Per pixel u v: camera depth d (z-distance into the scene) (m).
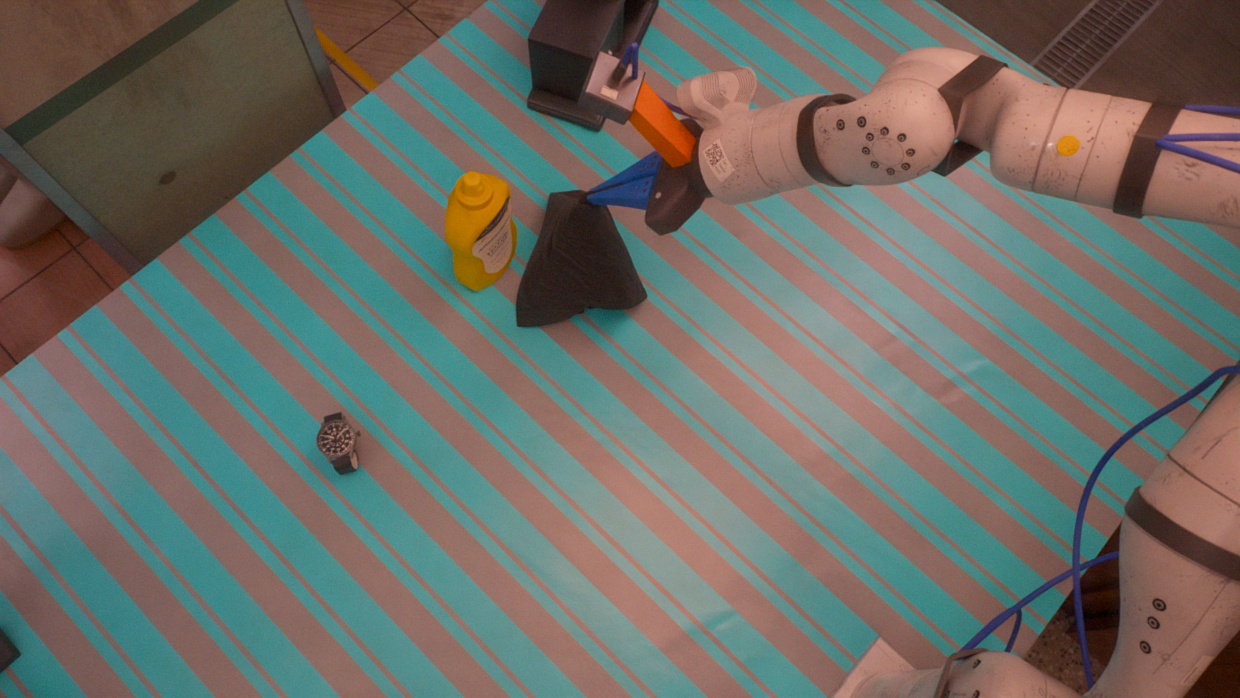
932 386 1.069
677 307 1.097
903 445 1.041
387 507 0.998
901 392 1.065
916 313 1.103
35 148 0.933
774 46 1.246
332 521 0.991
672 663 0.947
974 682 0.650
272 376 1.050
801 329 1.091
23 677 0.925
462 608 0.961
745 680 0.943
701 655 0.950
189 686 0.926
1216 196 0.536
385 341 1.070
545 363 1.066
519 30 1.244
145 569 0.967
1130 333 1.101
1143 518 0.585
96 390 1.038
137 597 0.956
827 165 0.670
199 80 1.030
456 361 1.063
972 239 1.143
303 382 1.049
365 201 1.139
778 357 1.077
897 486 1.023
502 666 0.941
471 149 1.172
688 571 0.982
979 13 2.441
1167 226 1.158
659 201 0.788
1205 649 0.569
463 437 1.030
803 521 1.005
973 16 2.437
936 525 1.008
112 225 1.085
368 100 1.195
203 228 1.118
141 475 1.004
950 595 0.980
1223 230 1.158
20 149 0.913
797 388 1.063
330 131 1.175
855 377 1.070
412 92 1.201
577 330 1.082
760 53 1.241
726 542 0.994
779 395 1.059
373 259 1.109
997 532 1.007
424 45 2.352
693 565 0.984
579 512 1.002
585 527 0.996
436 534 0.989
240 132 1.137
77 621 0.946
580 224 0.908
